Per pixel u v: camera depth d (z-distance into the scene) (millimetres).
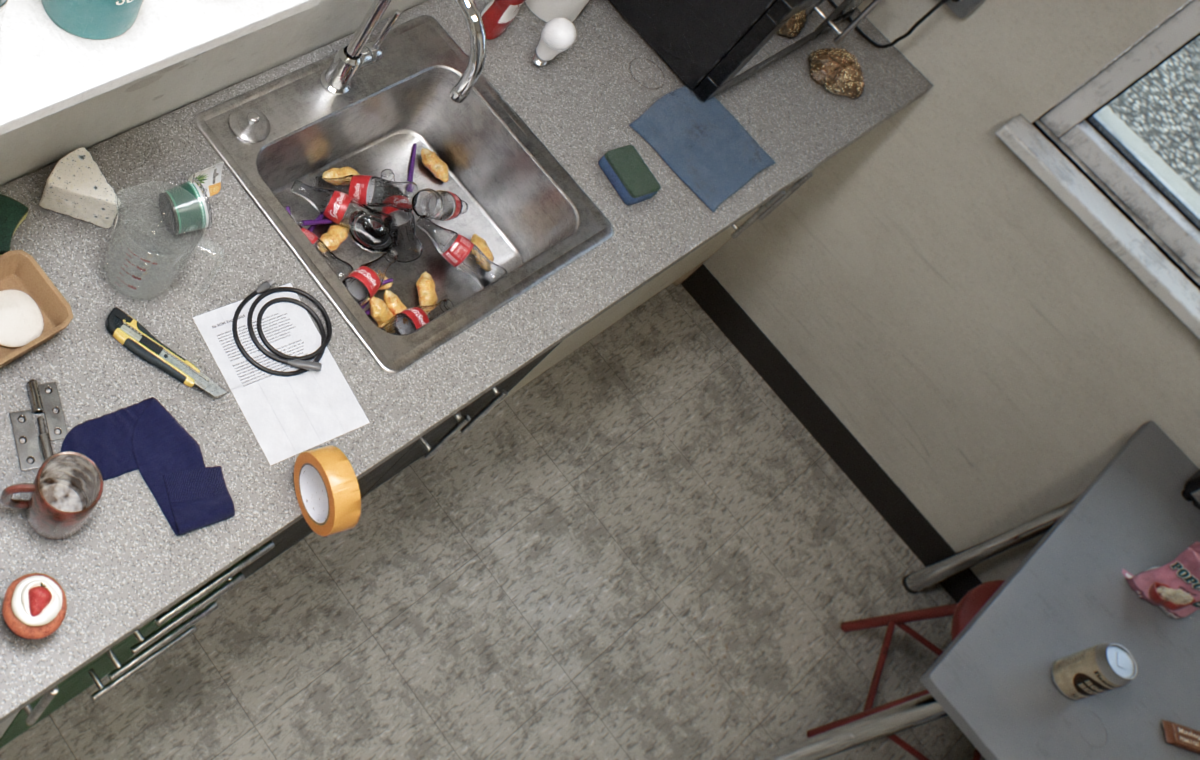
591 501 3089
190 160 2134
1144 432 2693
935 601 3227
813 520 3248
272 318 2020
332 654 2711
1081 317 2765
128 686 2557
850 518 3285
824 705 2985
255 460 1886
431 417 2011
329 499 1786
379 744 2641
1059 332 2811
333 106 2282
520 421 3149
